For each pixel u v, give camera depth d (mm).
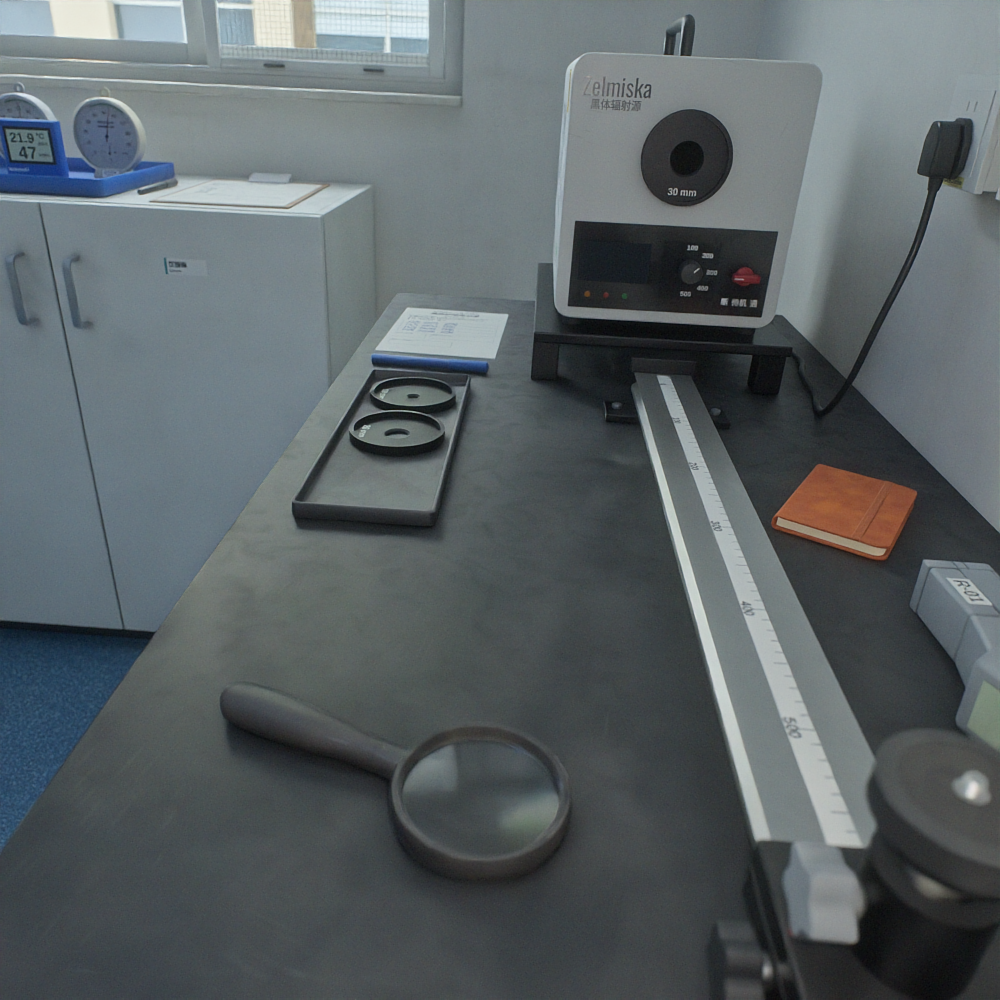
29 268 1342
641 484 696
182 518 1542
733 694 414
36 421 1469
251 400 1423
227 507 1525
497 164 1640
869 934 267
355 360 961
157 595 1628
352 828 367
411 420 784
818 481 686
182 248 1311
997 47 702
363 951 316
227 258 1313
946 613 499
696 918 335
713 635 458
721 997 282
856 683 473
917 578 579
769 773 367
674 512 615
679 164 907
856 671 482
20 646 1707
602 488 686
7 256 1305
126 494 1526
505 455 737
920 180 828
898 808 240
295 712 407
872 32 978
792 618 476
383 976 308
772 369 902
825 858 272
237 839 359
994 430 668
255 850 355
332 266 1366
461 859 339
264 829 365
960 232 743
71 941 315
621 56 779
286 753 406
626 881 349
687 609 532
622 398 884
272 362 1389
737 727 411
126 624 1666
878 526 619
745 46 1519
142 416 1451
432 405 807
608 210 843
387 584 543
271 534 595
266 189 1492
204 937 318
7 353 1413
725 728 415
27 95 1484
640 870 354
